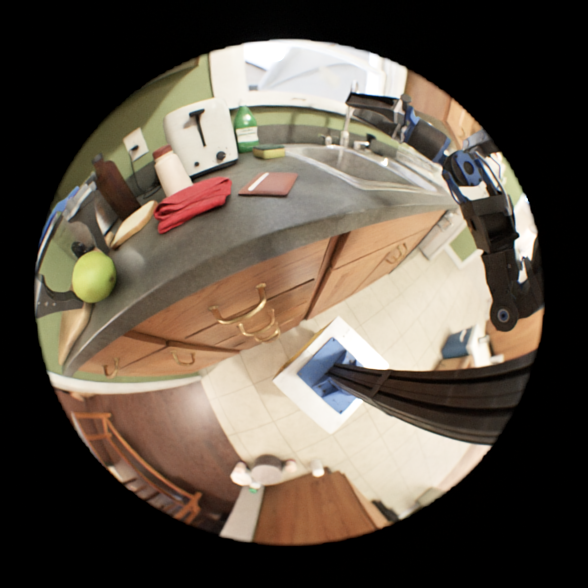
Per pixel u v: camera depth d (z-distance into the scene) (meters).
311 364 0.453
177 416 0.632
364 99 0.056
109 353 0.135
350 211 0.146
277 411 0.730
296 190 0.167
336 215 0.142
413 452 0.420
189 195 0.150
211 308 0.219
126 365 0.219
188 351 0.350
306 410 0.388
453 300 1.071
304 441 0.625
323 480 0.375
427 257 1.352
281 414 0.721
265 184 0.168
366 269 0.523
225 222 0.135
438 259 1.359
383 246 0.384
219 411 0.704
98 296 0.070
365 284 0.837
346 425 0.666
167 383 0.484
